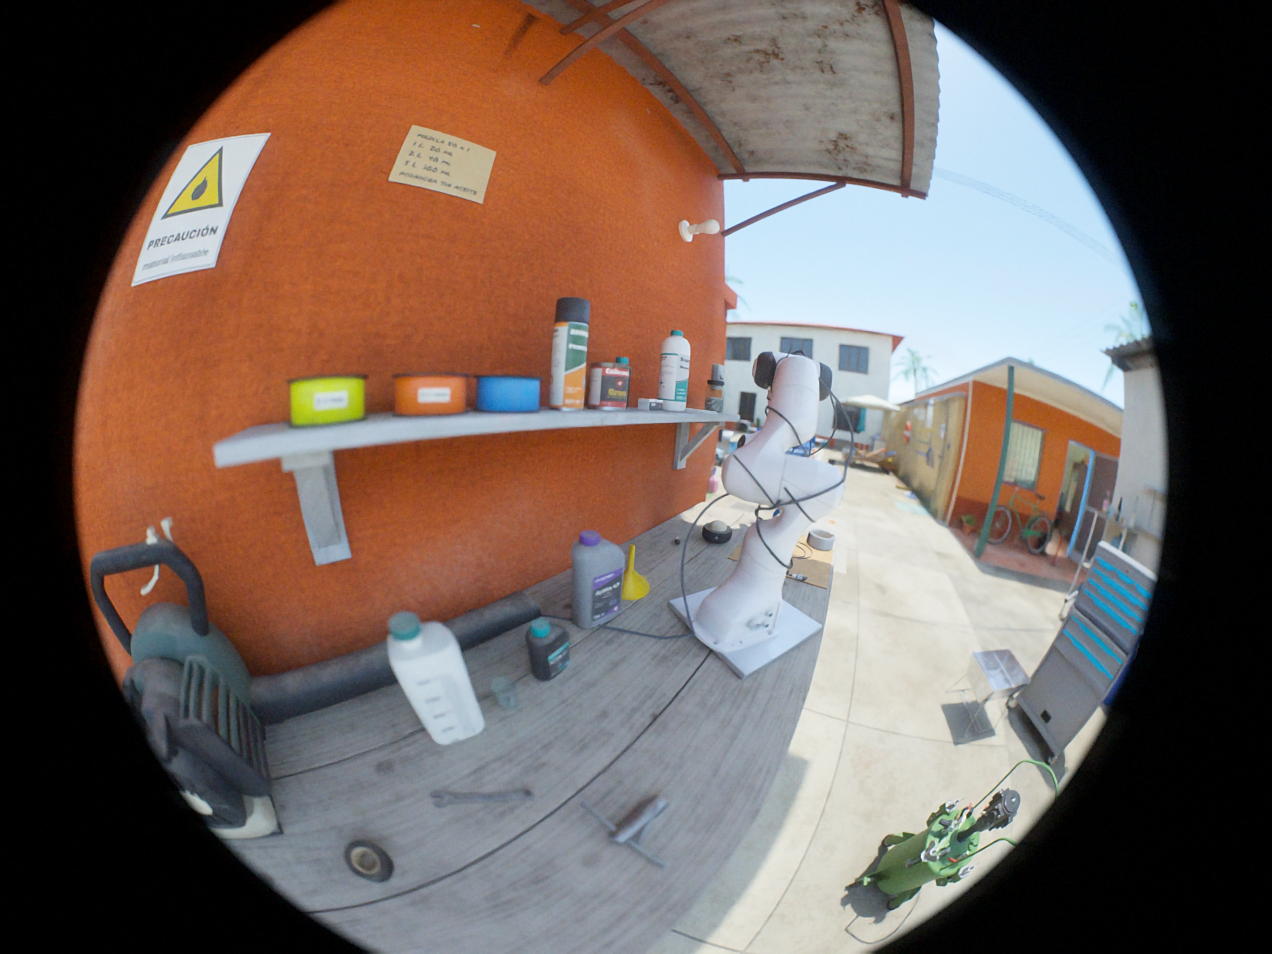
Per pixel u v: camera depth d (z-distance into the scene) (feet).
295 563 1.043
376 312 1.213
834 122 1.609
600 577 1.970
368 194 0.892
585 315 1.755
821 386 2.158
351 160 0.694
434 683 0.912
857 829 1.192
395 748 0.839
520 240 1.750
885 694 3.292
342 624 1.268
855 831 1.177
